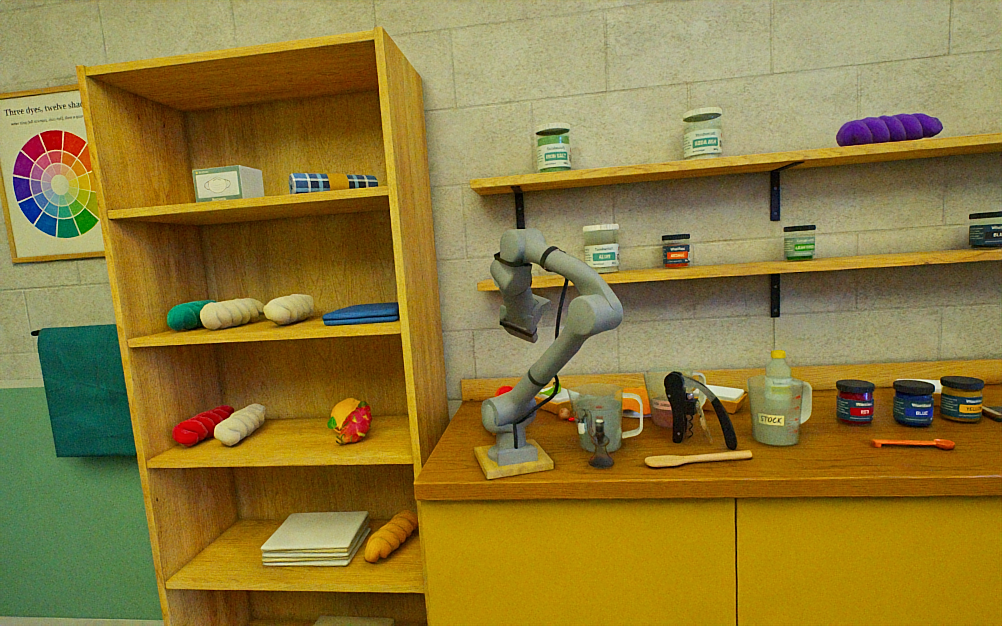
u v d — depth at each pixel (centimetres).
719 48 143.9
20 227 176.5
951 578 99.6
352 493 174.1
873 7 138.0
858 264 129.9
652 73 146.8
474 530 110.4
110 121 136.4
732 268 133.7
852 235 145.9
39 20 167.0
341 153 159.6
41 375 184.0
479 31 151.0
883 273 146.2
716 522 103.8
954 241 142.9
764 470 101.3
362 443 144.0
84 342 169.1
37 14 166.8
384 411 168.9
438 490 106.4
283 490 177.1
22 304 181.2
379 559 150.2
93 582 192.7
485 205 157.3
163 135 154.9
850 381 123.8
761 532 102.9
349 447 141.5
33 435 187.5
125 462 184.3
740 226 149.2
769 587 104.2
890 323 147.7
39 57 168.6
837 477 96.5
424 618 176.9
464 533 110.8
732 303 152.2
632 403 137.8
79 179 171.5
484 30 150.8
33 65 169.3
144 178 146.8
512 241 98.3
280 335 132.5
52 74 168.9
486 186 138.7
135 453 172.0
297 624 180.7
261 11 158.0
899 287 146.1
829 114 142.6
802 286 149.3
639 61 146.8
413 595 176.2
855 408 119.9
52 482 189.1
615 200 152.5
